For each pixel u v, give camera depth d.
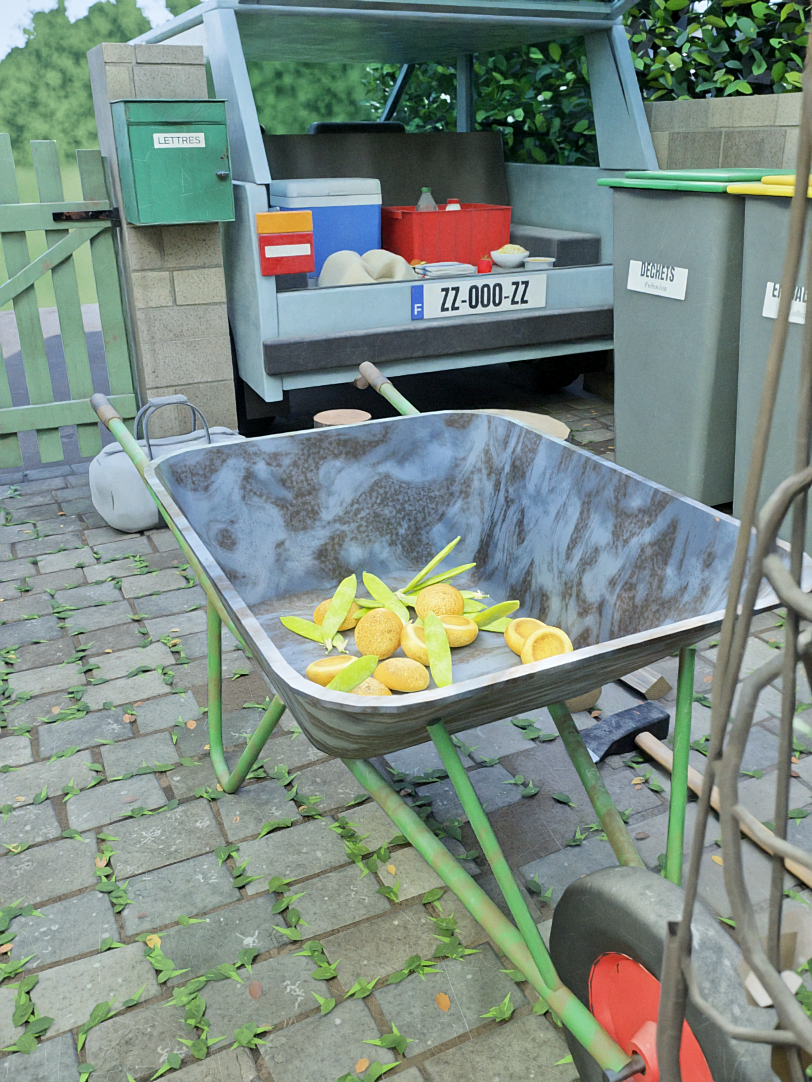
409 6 2.972
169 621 2.185
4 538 2.660
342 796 1.590
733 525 1.147
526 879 1.410
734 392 2.555
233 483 1.493
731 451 2.641
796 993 1.217
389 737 0.978
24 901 1.381
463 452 1.637
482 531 1.609
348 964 1.266
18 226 2.756
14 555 2.558
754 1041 0.449
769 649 2.023
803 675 1.922
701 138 3.226
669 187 2.371
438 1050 1.148
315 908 1.359
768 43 3.462
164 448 2.671
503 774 1.641
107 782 1.641
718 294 2.400
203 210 2.703
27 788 1.622
